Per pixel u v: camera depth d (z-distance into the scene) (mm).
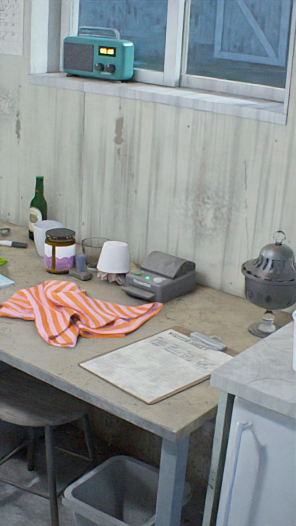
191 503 2313
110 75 2175
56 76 2297
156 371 1654
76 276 2140
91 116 2220
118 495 2041
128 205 2232
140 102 2092
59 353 1721
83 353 1727
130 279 2027
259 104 1940
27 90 2356
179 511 1604
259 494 1438
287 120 1826
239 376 1369
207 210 2059
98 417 2605
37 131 2380
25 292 1934
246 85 2036
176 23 2079
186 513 2265
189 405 1536
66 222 2418
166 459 1532
